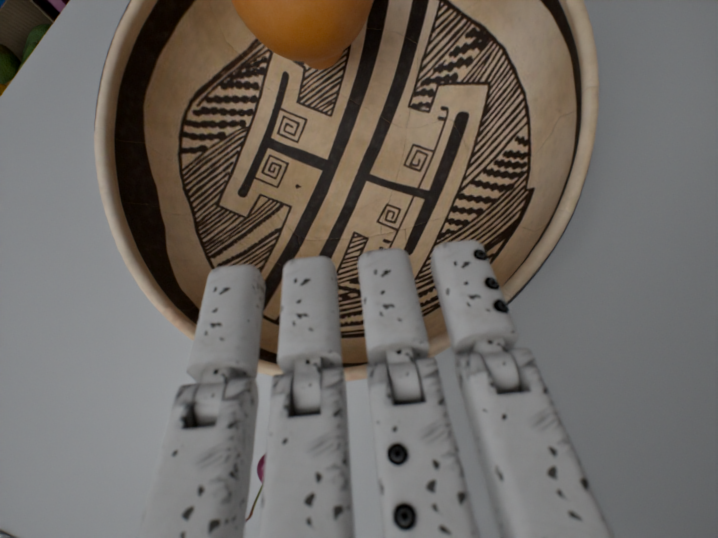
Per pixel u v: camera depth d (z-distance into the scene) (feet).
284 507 0.195
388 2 0.744
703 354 0.737
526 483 0.195
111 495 0.975
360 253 0.824
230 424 0.228
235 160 0.845
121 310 0.979
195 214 0.795
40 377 1.022
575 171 0.480
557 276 0.788
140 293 0.969
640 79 0.766
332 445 0.215
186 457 0.215
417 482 0.199
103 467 0.981
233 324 0.276
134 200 0.690
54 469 1.009
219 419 0.229
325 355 0.264
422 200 0.804
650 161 0.760
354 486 0.859
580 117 0.515
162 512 0.197
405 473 0.202
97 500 0.983
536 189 0.633
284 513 0.193
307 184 0.866
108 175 0.628
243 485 0.224
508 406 0.223
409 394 0.242
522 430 0.213
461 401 0.819
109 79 0.625
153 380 0.958
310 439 0.218
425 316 0.686
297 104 0.852
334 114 0.851
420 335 0.262
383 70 0.809
